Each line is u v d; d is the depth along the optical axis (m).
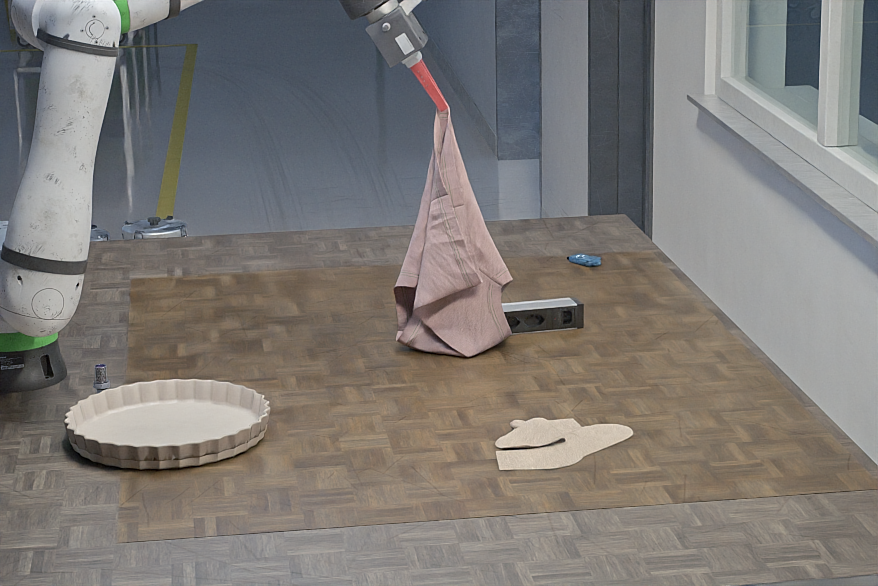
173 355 3.224
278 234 4.017
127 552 2.436
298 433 2.845
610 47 6.283
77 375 3.133
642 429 2.833
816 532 2.455
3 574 2.378
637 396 2.977
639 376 3.070
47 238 2.843
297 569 2.375
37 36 2.887
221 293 3.587
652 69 5.340
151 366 3.169
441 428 2.854
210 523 2.520
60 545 2.462
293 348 3.249
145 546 2.453
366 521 2.517
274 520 2.526
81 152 2.848
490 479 2.652
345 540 2.459
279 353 3.224
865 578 2.329
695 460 2.707
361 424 2.878
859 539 2.431
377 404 2.964
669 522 2.496
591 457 2.726
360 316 3.424
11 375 3.050
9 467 2.735
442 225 3.120
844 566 2.353
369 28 3.040
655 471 2.669
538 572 2.353
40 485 2.665
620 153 6.366
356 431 2.849
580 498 2.579
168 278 3.696
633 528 2.479
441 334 3.179
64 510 2.575
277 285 3.633
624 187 6.399
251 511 2.557
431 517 2.525
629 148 6.365
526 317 3.312
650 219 5.456
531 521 2.508
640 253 3.808
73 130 2.832
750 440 2.780
